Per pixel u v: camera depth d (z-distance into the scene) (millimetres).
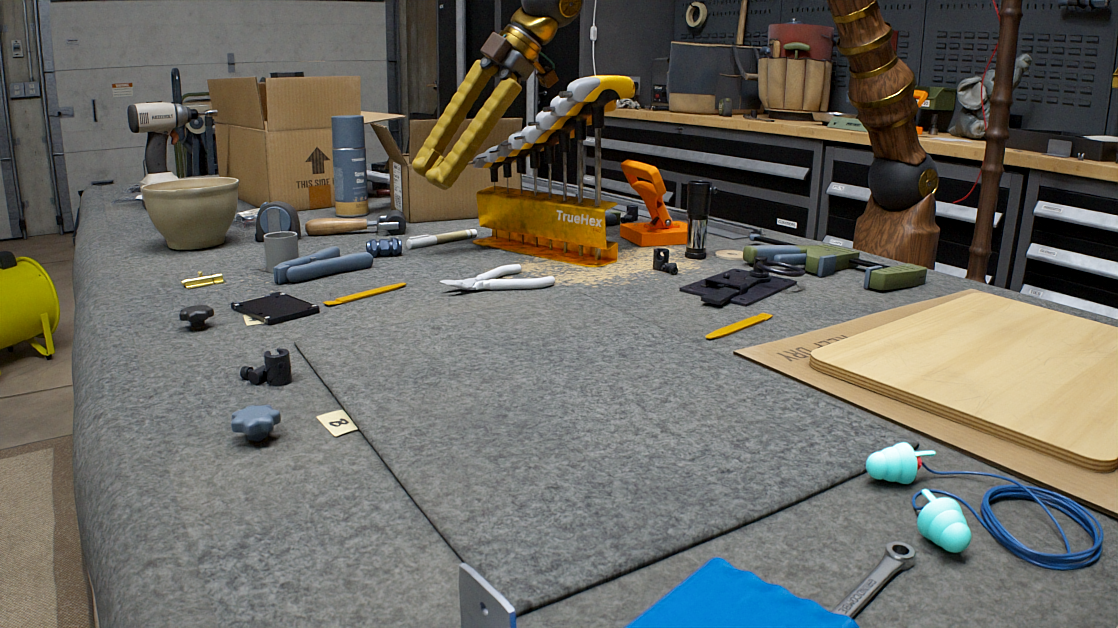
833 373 706
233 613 380
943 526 432
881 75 1375
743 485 513
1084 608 380
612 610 395
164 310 884
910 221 1492
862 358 721
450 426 594
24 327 2683
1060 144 1726
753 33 3062
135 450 543
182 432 578
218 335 801
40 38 4837
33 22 4779
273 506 483
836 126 2264
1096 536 433
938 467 544
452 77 4378
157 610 374
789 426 602
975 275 1425
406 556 438
